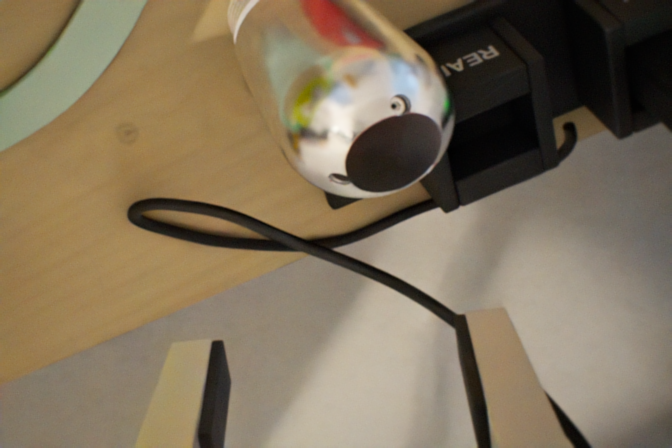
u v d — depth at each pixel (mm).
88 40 412
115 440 497
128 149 448
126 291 489
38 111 423
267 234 448
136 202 454
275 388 497
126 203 463
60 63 413
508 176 468
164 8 419
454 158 470
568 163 545
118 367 522
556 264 509
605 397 463
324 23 381
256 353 511
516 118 474
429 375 486
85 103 431
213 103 448
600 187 532
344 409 484
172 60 432
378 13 393
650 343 474
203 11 424
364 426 477
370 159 369
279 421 486
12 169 438
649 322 481
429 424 471
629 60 453
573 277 503
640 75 450
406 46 372
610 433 452
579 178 537
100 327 496
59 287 477
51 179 446
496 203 538
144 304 496
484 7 454
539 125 457
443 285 514
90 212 460
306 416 485
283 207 489
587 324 486
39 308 480
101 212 462
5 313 476
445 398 477
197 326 527
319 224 500
